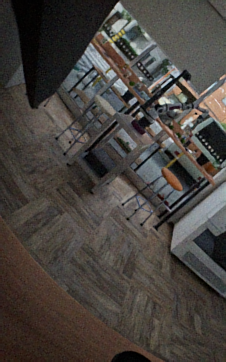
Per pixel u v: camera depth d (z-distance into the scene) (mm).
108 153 2898
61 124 2262
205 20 2759
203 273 2463
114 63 2516
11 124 1387
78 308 203
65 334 157
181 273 2332
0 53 1332
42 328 139
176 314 1702
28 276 169
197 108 2375
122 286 1448
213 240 2730
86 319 200
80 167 2084
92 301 1110
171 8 2663
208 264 2455
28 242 972
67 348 145
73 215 1530
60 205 1465
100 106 1920
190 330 1665
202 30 2776
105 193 2191
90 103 2753
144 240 2206
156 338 1294
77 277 1151
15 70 1463
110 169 2092
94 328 199
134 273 1680
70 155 2051
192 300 2082
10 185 1079
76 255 1279
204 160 2638
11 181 1107
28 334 125
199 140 5852
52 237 1189
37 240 1052
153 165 4558
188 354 1388
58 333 151
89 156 1984
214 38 2817
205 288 2516
